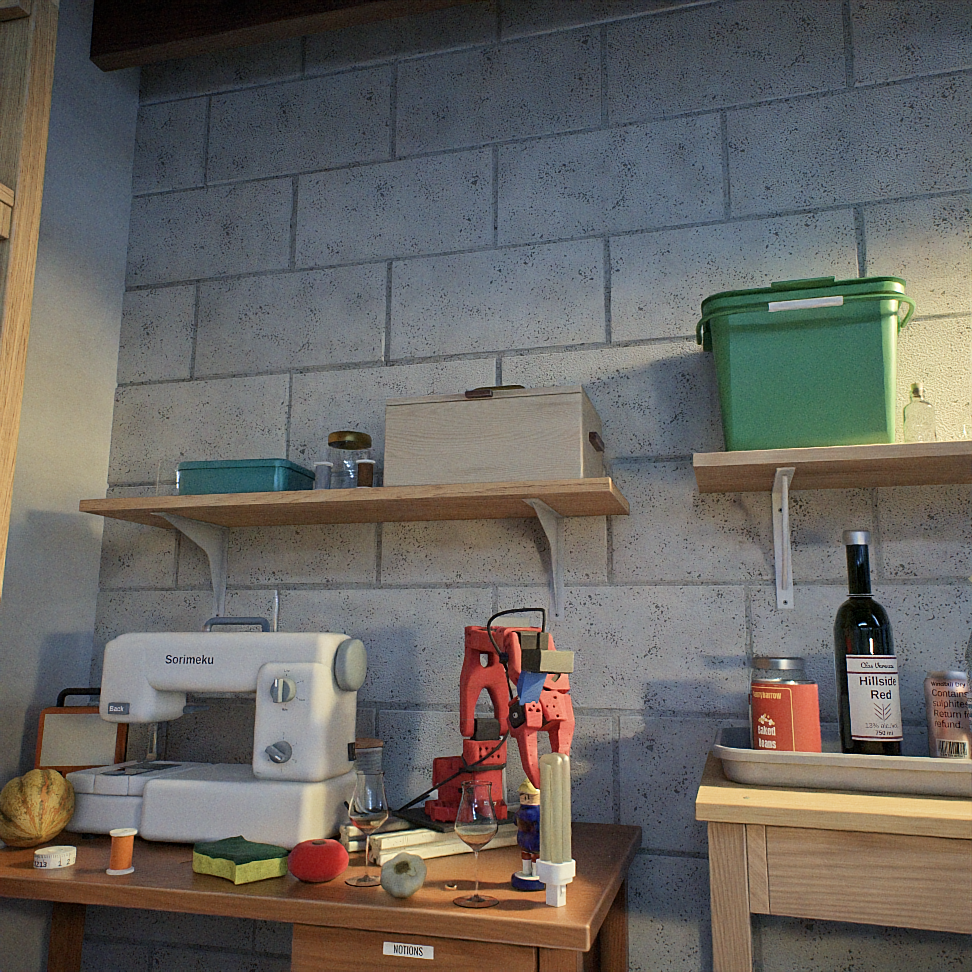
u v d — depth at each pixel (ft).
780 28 4.882
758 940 4.150
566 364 4.872
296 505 4.410
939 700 3.650
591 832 4.133
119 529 5.469
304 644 3.891
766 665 3.831
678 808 4.324
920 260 4.465
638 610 4.540
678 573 4.515
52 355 5.154
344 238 5.396
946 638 4.139
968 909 2.731
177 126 5.888
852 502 4.351
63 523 5.182
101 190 5.621
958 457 3.640
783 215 4.709
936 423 4.311
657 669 4.465
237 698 5.061
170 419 5.507
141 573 5.372
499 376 4.986
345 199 5.442
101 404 5.532
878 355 3.796
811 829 2.881
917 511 4.267
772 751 3.202
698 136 4.901
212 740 5.054
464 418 4.206
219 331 5.524
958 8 4.634
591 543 4.661
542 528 4.747
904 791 3.107
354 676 3.913
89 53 5.579
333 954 3.082
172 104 5.931
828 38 4.799
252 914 3.065
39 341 5.063
